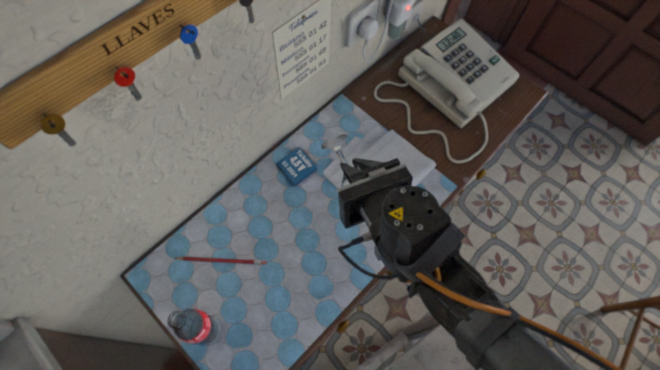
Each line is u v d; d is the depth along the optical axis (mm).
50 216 525
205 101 609
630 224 1680
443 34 949
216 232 789
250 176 843
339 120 908
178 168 672
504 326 383
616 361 1447
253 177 842
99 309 784
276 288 746
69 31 384
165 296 734
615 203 1720
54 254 580
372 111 922
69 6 368
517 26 1890
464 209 1690
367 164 562
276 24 613
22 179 454
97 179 546
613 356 1454
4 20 334
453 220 1668
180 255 768
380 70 974
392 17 802
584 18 1657
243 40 582
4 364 571
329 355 1436
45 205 506
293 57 705
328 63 817
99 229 621
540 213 1691
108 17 405
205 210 808
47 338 662
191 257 760
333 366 1421
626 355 1263
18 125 393
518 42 1945
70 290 669
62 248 585
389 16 807
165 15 438
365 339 1462
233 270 758
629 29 1553
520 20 1858
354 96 938
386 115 918
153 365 1014
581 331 1490
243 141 772
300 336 712
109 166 548
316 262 769
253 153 835
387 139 884
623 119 1830
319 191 832
